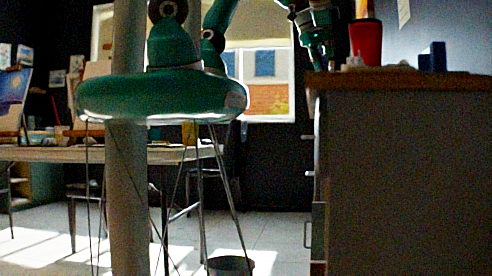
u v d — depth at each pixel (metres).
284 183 4.022
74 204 2.446
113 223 1.149
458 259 0.625
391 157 0.646
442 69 0.692
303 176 3.986
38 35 4.454
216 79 0.984
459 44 0.937
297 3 1.308
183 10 0.946
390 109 0.645
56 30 4.488
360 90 0.653
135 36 1.166
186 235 3.055
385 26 1.985
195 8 1.142
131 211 1.154
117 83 0.924
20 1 4.030
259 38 4.148
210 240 2.918
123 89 0.920
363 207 0.656
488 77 0.600
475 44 0.827
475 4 0.798
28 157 1.799
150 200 4.288
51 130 4.244
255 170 4.072
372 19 0.998
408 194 0.641
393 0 1.731
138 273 1.170
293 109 4.129
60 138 1.941
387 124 0.646
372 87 0.640
